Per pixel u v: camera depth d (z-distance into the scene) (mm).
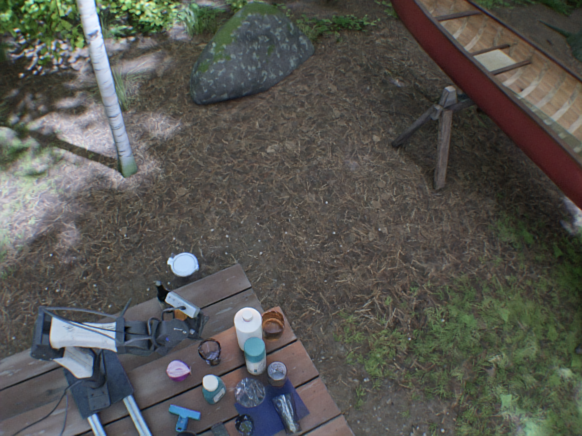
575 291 2445
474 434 1931
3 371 1582
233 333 1451
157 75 3523
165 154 2961
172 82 3464
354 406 2020
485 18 2755
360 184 2877
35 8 2782
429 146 3142
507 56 2614
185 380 1342
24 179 2773
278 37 3409
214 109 3268
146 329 1024
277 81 3505
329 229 2645
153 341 988
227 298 1876
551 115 2582
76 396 1241
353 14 4341
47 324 939
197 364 1378
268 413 1293
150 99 3323
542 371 2131
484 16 2753
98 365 1181
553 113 2586
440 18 2585
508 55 2762
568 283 2481
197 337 1143
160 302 1727
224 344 1426
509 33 2673
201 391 1324
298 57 3650
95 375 1155
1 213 2588
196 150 2995
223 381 1349
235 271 1957
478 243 2637
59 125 3119
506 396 2048
